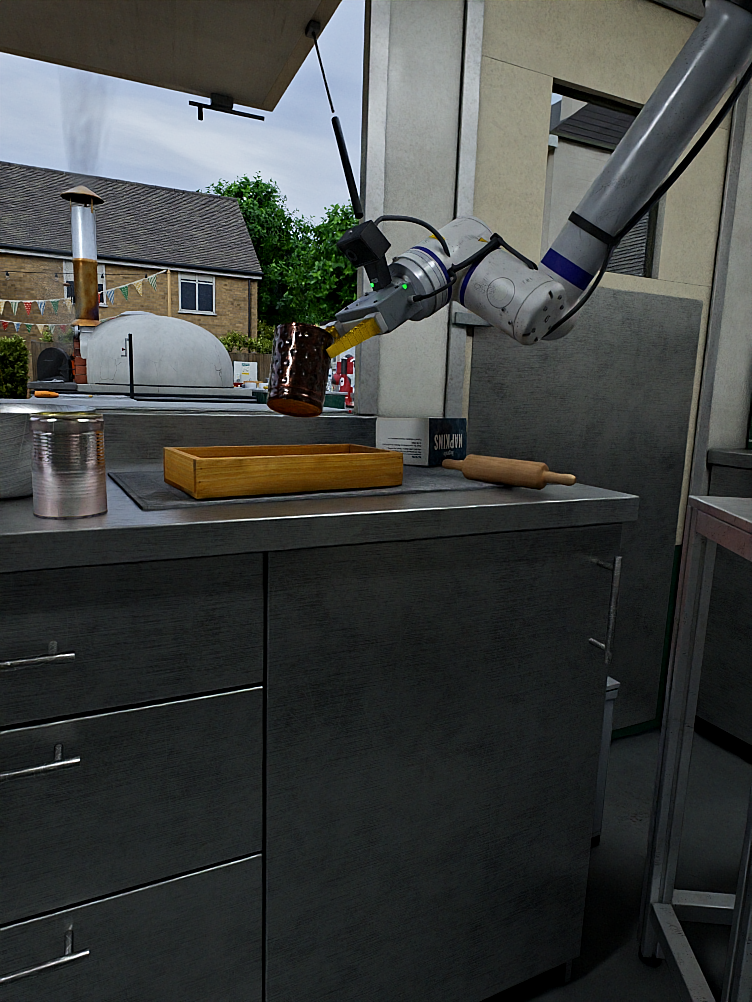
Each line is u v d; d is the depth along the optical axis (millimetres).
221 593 748
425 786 926
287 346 851
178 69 1663
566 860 1084
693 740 2008
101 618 695
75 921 738
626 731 1987
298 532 755
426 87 1361
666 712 1147
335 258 19111
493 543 906
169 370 4770
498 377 1563
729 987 880
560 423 1669
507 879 1031
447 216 1432
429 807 936
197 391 4867
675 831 1157
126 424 1203
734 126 1742
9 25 1484
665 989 1162
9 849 693
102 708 711
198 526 703
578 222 992
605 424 1737
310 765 838
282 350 853
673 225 1728
